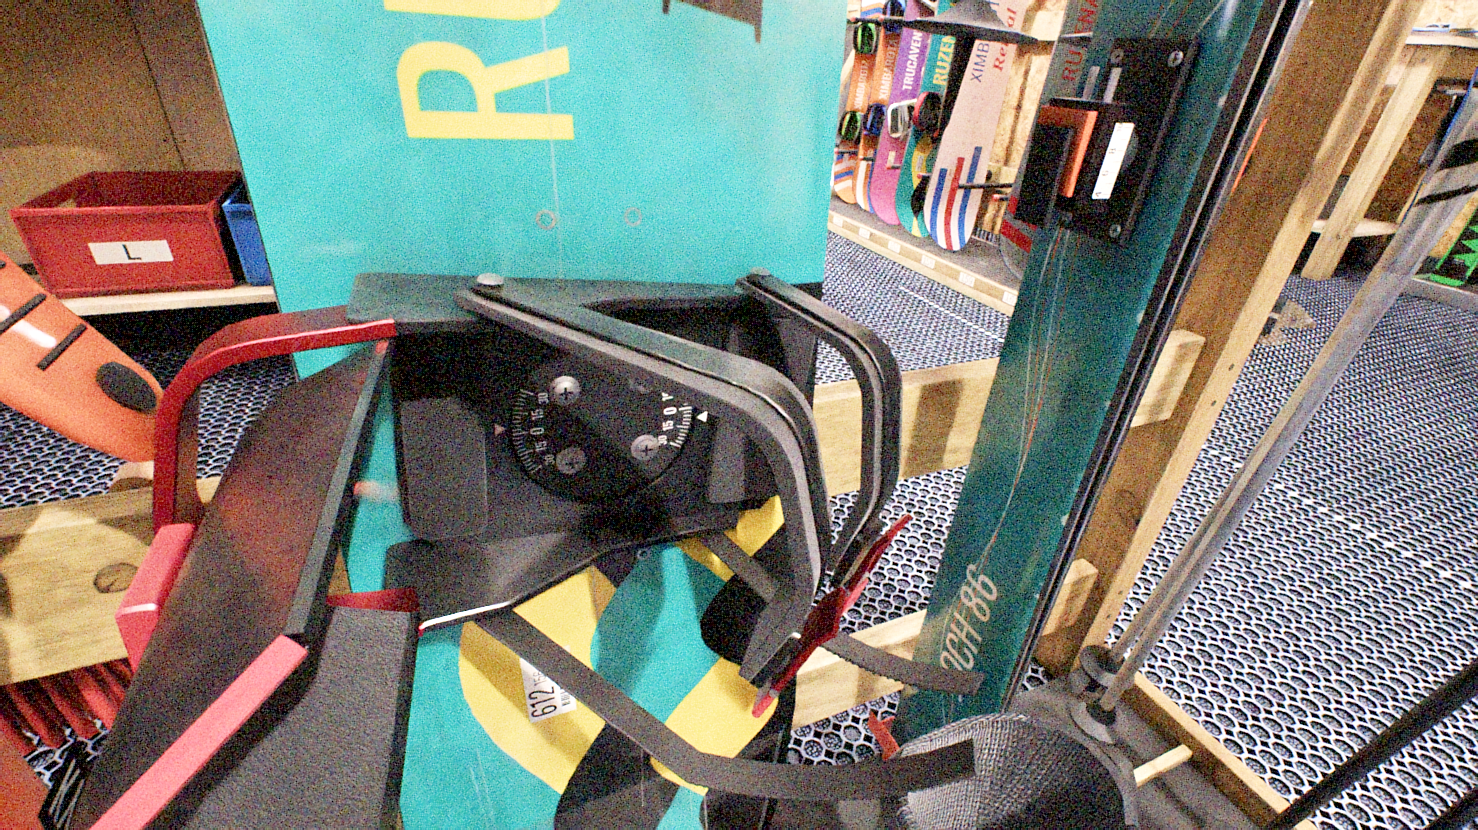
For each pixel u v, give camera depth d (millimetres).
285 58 230
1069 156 317
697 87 291
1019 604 471
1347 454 1462
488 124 264
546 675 305
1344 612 1026
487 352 294
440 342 279
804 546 222
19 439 1201
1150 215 336
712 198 316
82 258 1251
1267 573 1094
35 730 434
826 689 658
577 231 297
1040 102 2098
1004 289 2131
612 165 291
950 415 529
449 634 368
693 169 306
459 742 408
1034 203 334
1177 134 317
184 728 105
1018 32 476
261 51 227
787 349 355
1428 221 397
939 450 545
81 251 1246
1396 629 993
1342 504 1284
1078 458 402
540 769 450
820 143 326
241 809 173
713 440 364
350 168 252
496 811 451
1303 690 884
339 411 184
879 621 950
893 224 3024
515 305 232
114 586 330
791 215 338
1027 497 445
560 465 337
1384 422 1615
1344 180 2859
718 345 342
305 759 200
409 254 274
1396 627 1005
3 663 327
